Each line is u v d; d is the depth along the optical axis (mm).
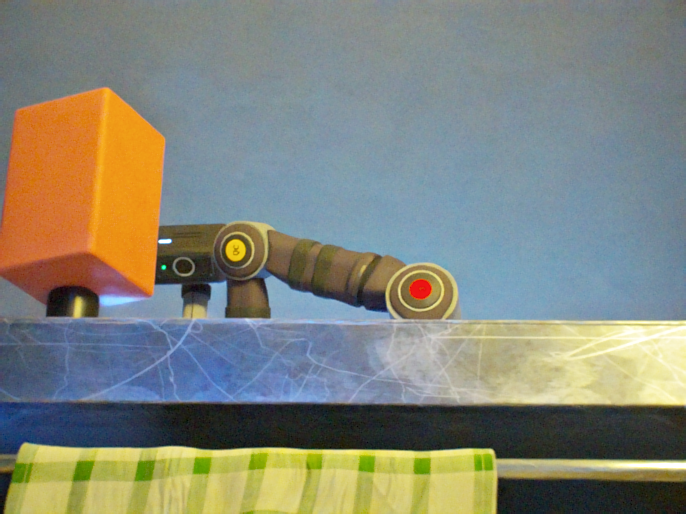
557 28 2917
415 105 3159
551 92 3107
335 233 3647
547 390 924
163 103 3172
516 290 3891
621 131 3229
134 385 933
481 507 867
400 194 3479
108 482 883
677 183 3412
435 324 946
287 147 3313
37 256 1021
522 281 3847
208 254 1720
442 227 3611
